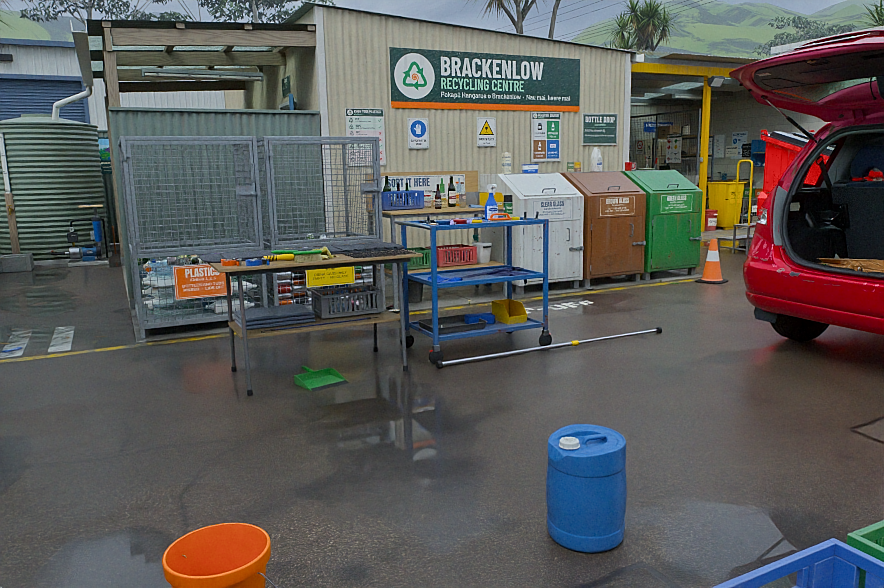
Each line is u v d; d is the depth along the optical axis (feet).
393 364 14.399
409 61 23.506
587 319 18.269
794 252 13.818
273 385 13.140
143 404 12.200
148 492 8.808
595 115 27.225
